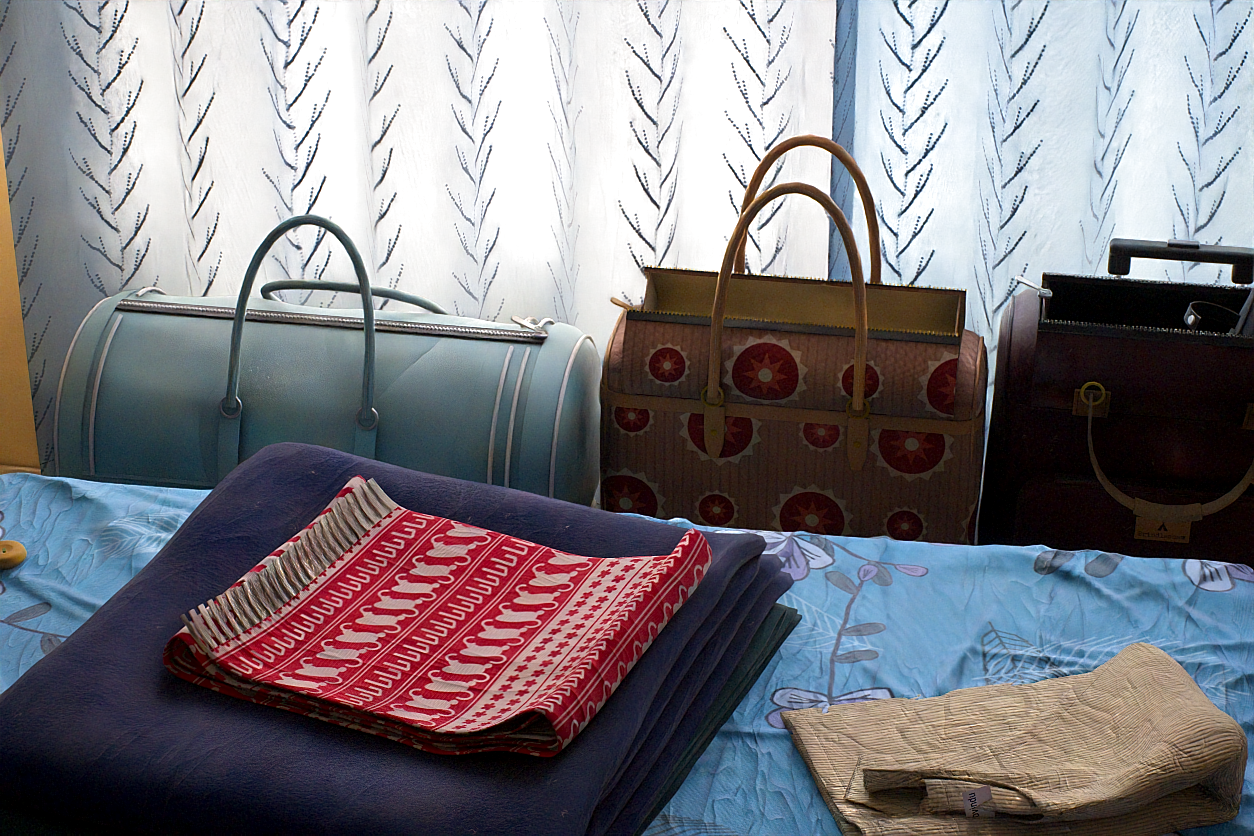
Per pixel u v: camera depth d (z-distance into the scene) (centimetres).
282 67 301.0
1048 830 202.1
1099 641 228.0
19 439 341.3
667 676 208.9
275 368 279.3
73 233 312.4
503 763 198.8
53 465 323.2
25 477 252.4
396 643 212.6
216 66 294.9
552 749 196.9
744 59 296.6
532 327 279.9
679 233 302.3
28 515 246.6
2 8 295.1
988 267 296.3
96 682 205.5
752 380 273.4
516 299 314.3
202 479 278.8
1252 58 278.1
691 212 302.8
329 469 235.7
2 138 301.5
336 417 275.9
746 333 273.9
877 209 299.9
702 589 216.5
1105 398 267.6
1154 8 286.8
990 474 281.6
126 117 309.8
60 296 314.5
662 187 296.9
